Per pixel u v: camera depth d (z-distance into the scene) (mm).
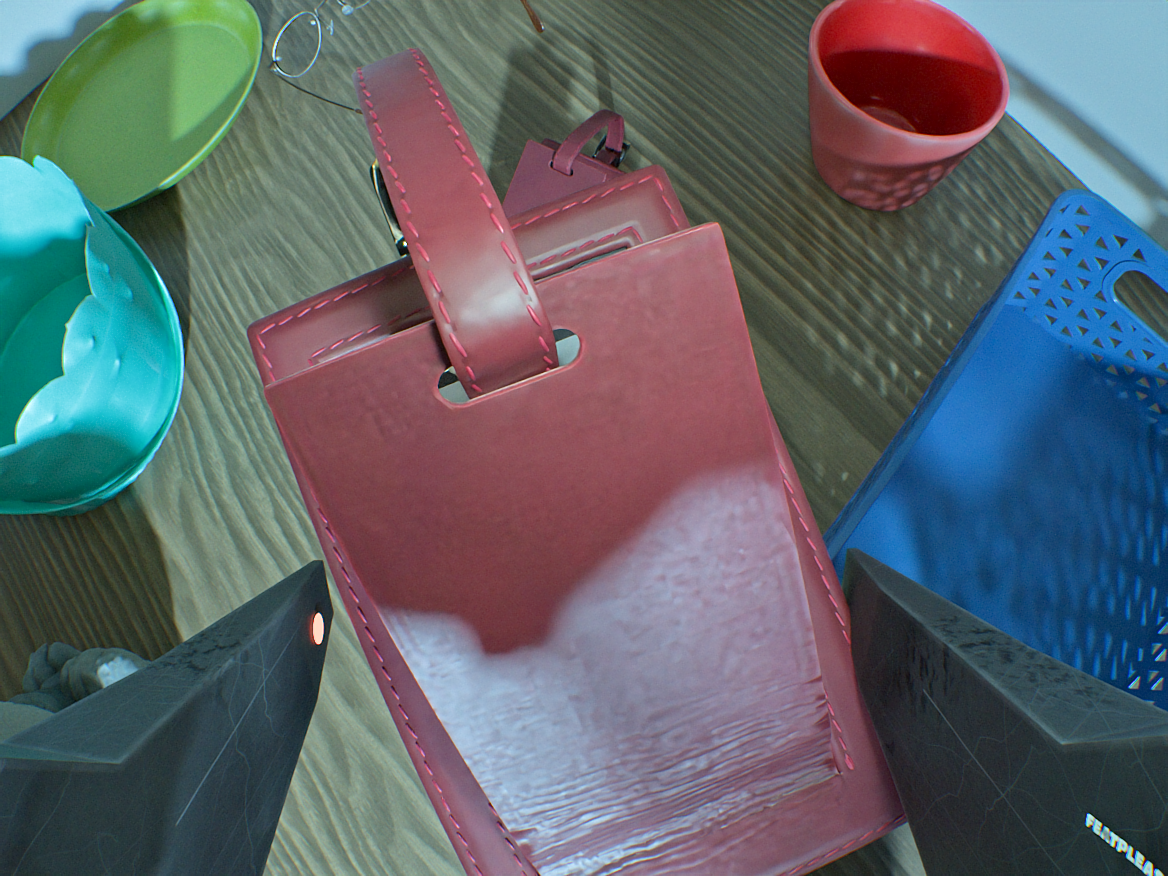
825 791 117
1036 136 461
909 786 99
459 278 77
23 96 541
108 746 71
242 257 475
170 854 75
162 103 515
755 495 93
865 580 114
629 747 105
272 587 113
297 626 110
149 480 440
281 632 105
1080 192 326
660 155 474
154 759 75
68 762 61
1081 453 400
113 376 376
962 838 85
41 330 471
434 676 96
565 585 93
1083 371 413
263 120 505
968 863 84
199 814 82
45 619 420
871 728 119
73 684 349
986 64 379
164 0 523
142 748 73
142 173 497
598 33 504
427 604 92
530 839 109
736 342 85
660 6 508
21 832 54
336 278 466
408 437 84
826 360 431
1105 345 391
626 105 486
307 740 394
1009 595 383
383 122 89
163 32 537
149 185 492
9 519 440
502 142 484
